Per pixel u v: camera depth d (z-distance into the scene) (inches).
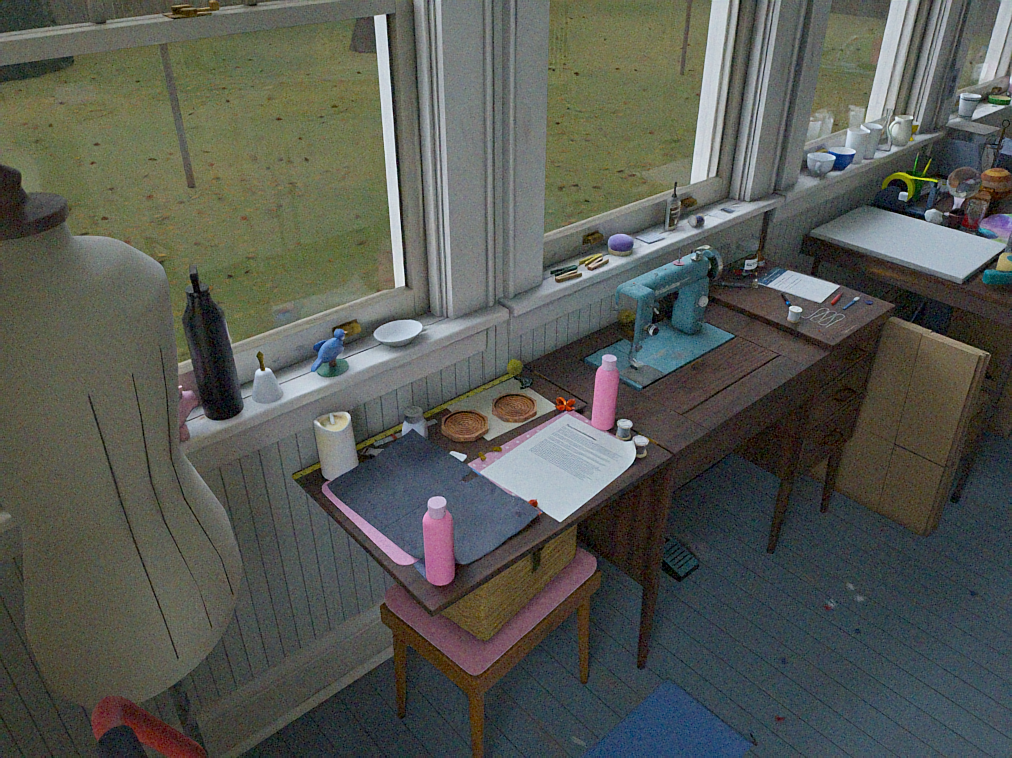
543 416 70.06
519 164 68.24
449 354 72.01
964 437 88.31
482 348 74.61
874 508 101.55
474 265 69.52
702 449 69.62
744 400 71.98
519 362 75.53
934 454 90.67
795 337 81.71
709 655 83.29
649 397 72.57
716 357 78.41
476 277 70.26
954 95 123.98
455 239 66.85
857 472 100.91
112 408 36.65
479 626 62.63
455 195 64.93
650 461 64.60
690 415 70.05
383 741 75.15
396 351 65.83
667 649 84.01
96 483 37.85
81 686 41.78
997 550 95.70
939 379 85.65
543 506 59.97
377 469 63.60
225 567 47.21
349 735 75.69
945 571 92.93
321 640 76.55
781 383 74.34
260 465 63.71
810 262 114.84
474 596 61.29
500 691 79.80
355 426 68.85
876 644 84.17
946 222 109.01
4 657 55.33
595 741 75.03
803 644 84.33
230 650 69.60
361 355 65.31
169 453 42.28
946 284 92.99
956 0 111.34
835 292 88.90
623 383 75.06
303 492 67.91
